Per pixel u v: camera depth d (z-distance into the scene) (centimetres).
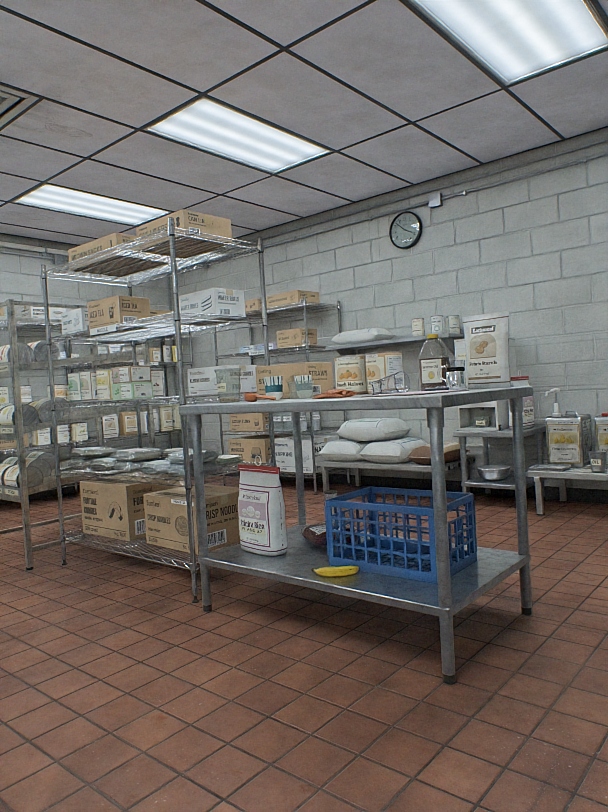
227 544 301.2
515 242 458.3
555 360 444.6
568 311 436.6
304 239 591.1
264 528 256.1
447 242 494.1
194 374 314.9
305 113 365.8
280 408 221.4
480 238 475.9
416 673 195.7
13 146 387.7
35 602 288.0
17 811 140.6
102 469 329.6
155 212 547.5
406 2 264.1
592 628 222.0
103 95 329.8
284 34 283.1
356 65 314.1
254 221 592.2
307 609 258.0
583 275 428.6
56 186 463.9
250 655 216.3
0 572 343.6
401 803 135.7
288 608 260.5
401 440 492.6
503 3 270.9
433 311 506.1
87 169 433.6
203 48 290.6
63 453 624.0
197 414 252.8
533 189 447.3
